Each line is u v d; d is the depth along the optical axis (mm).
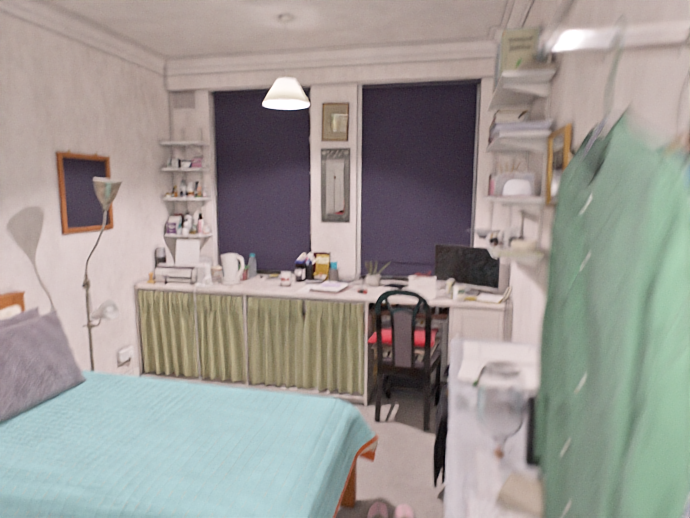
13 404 2023
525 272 2646
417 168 3754
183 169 3952
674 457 384
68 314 3106
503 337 3143
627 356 437
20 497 1589
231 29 3212
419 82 3645
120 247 3570
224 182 4143
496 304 3143
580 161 637
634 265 432
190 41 3478
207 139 4085
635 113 1107
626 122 497
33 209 2817
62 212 3004
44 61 2855
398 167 3784
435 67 3528
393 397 3589
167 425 1995
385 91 3730
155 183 3960
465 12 2882
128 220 3647
